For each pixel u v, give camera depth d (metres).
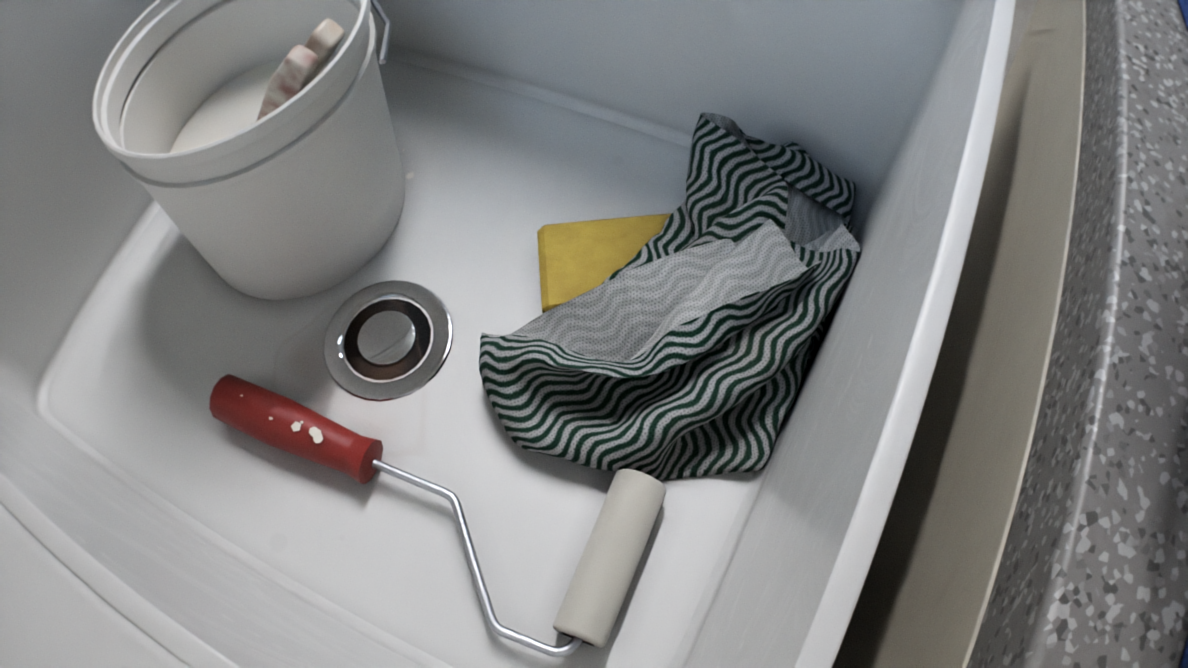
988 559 0.196
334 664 0.281
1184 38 0.217
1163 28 0.218
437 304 0.574
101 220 0.568
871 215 0.534
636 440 0.496
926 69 0.466
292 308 0.577
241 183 0.448
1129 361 0.167
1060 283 0.222
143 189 0.602
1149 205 0.185
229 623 0.236
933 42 0.451
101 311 0.581
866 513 0.195
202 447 0.534
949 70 0.367
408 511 0.516
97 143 0.531
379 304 0.576
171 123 0.536
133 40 0.467
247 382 0.525
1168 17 0.221
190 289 0.586
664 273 0.527
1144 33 0.216
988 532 0.206
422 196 0.614
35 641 0.179
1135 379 0.165
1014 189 0.340
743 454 0.517
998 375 0.261
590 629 0.457
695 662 0.421
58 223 0.521
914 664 0.221
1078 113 0.252
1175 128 0.198
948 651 0.196
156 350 0.565
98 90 0.437
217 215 0.471
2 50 0.396
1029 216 0.292
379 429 0.539
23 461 0.261
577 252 0.556
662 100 0.609
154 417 0.543
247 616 0.276
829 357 0.432
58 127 0.484
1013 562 0.176
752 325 0.513
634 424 0.500
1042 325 0.227
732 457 0.517
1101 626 0.143
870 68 0.502
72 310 0.568
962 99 0.285
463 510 0.516
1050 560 0.153
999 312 0.293
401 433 0.537
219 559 0.430
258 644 0.230
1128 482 0.155
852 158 0.575
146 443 0.535
